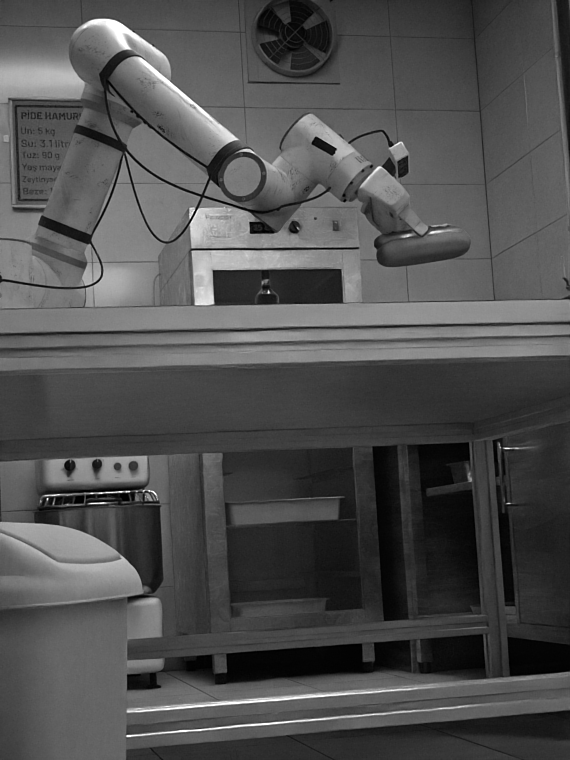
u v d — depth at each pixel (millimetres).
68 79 5226
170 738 1727
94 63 2299
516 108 5226
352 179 2242
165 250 5012
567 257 4831
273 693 4033
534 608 3477
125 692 1363
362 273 5389
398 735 3002
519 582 3566
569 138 1980
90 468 4472
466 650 4453
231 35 5391
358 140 5454
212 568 4368
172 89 2261
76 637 1184
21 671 1132
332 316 1831
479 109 5587
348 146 2267
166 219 5243
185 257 4586
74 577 1162
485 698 1833
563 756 2591
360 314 1840
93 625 1225
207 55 5360
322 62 5396
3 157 5135
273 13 5427
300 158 2264
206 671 4924
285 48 5393
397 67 5529
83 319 1758
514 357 1893
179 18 5353
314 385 2481
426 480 4495
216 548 4378
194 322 1789
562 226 4863
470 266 5492
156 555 4426
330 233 4593
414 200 5474
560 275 4892
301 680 4381
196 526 4533
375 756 2724
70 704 1167
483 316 1878
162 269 5099
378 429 3411
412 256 2204
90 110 2445
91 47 2301
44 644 1142
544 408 3044
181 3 5363
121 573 1297
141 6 5325
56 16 5246
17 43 5200
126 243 5197
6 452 3217
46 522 4362
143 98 2259
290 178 2269
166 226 5239
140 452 3275
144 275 5197
